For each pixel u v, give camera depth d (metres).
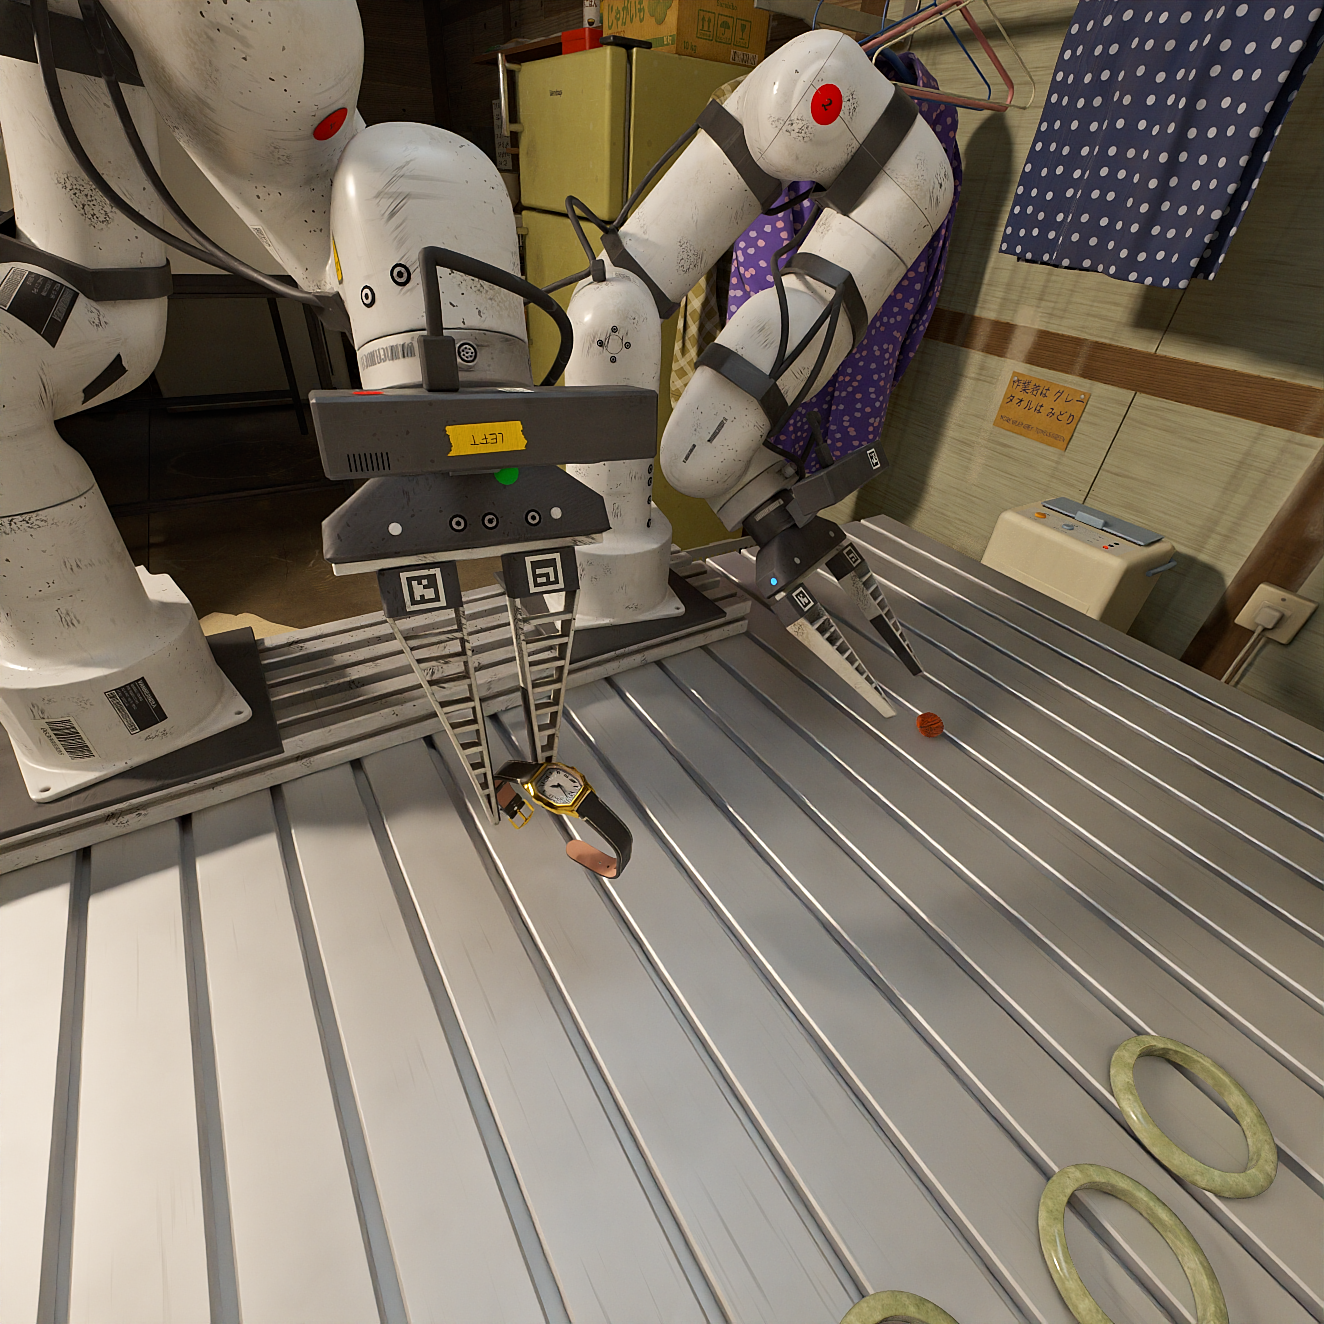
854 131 0.438
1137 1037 0.380
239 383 3.455
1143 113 0.858
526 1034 0.369
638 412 0.257
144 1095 0.334
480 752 0.344
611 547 0.594
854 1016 0.389
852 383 1.493
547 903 0.435
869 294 0.495
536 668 0.341
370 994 0.381
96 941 0.396
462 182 0.267
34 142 0.362
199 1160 0.314
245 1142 0.321
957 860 0.486
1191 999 0.411
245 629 0.583
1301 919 0.465
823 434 1.617
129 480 2.770
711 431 0.510
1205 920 0.460
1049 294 1.360
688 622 0.640
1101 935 0.444
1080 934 0.443
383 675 0.563
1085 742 0.605
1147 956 0.442
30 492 0.363
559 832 0.483
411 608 0.308
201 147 0.281
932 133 0.451
